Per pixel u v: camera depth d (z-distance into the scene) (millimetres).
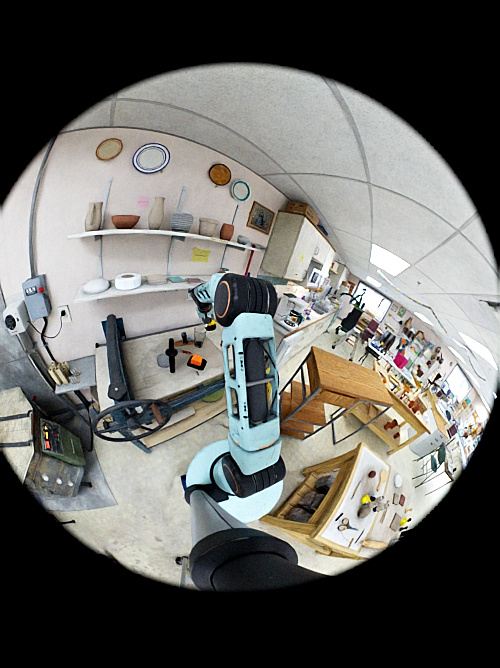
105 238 538
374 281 3601
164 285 799
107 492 364
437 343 2496
